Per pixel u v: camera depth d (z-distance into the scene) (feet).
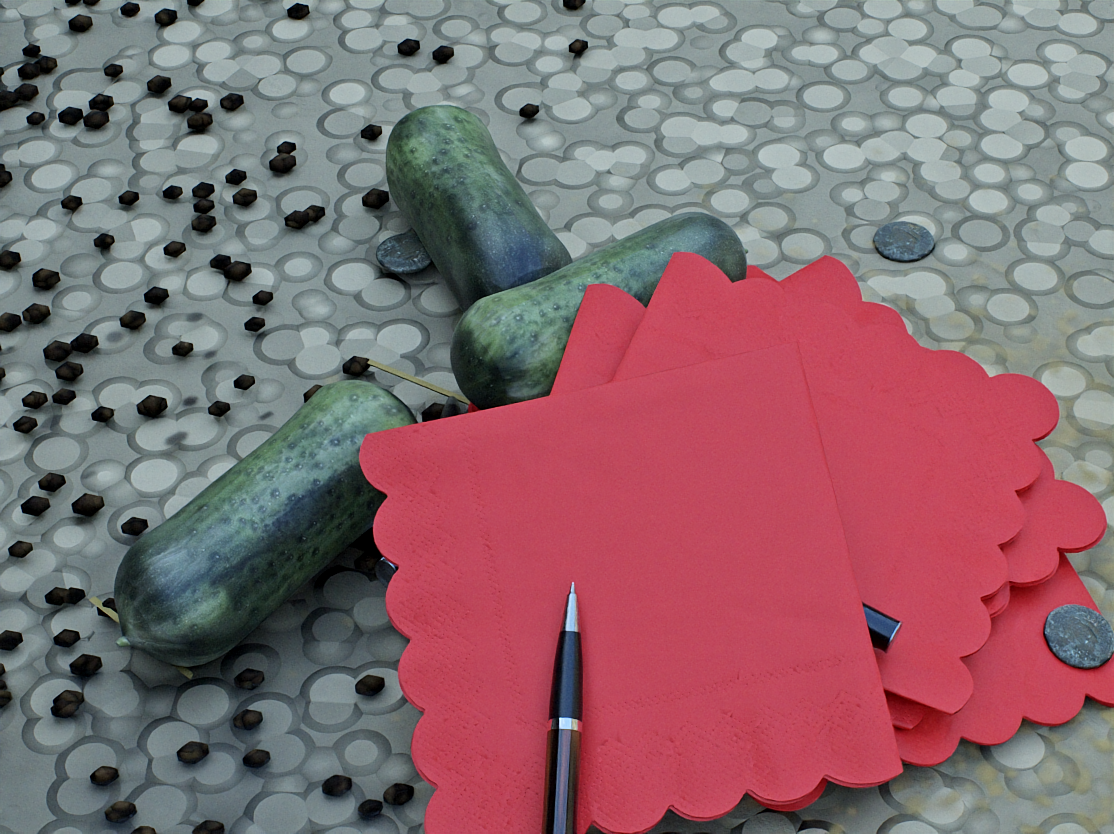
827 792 2.692
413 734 2.650
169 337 3.347
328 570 2.998
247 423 3.210
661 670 2.645
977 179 3.554
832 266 3.084
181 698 2.842
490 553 2.705
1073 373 3.218
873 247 3.440
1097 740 2.735
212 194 3.595
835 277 3.074
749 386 2.735
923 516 2.823
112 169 3.650
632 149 3.648
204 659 2.807
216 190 3.602
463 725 2.643
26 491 3.124
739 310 2.990
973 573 2.772
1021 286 3.363
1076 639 2.790
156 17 3.933
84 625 2.938
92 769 2.761
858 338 2.983
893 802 2.678
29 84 3.785
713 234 3.134
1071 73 3.758
